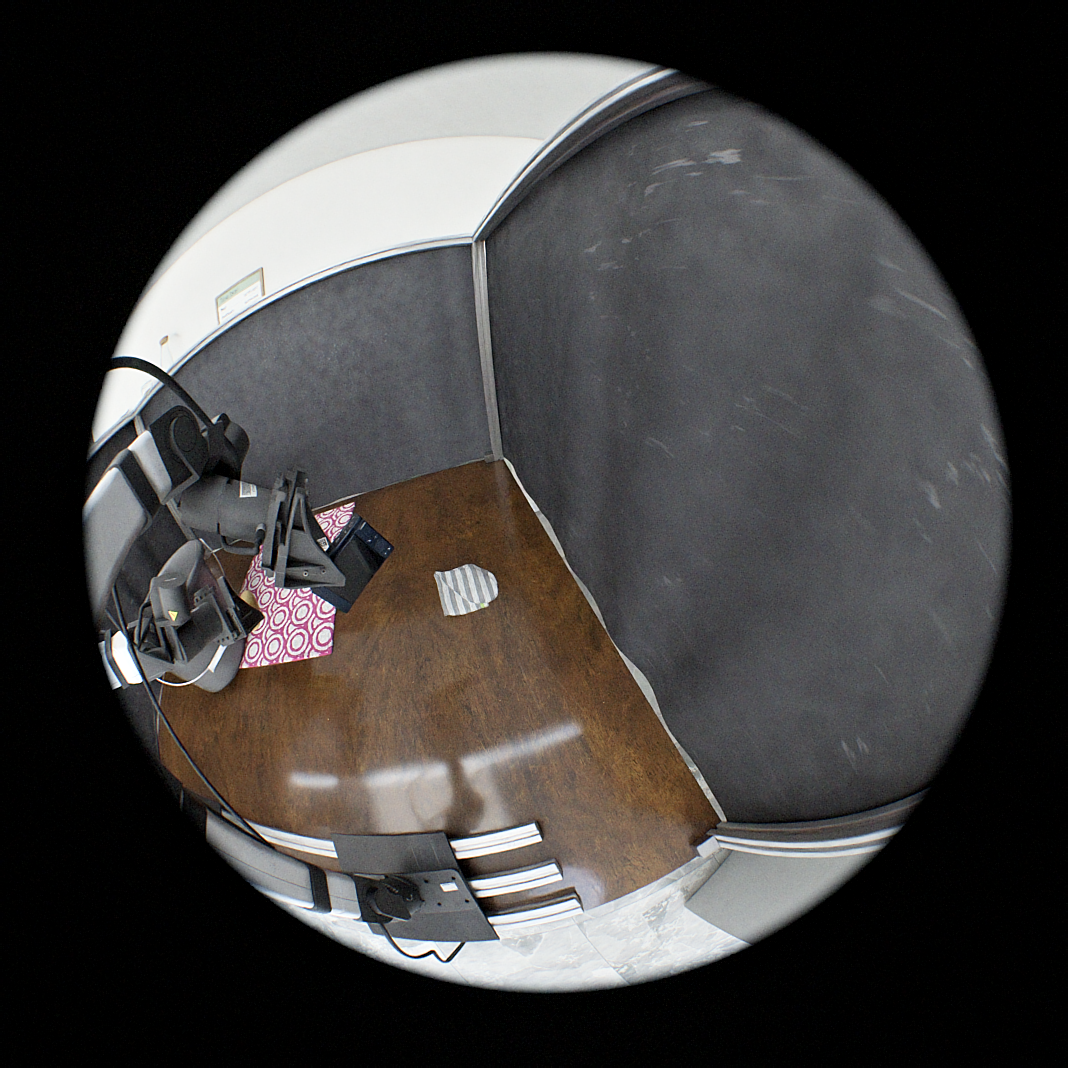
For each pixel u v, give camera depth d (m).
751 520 0.182
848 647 0.104
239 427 0.185
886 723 0.058
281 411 0.575
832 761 0.093
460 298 0.628
